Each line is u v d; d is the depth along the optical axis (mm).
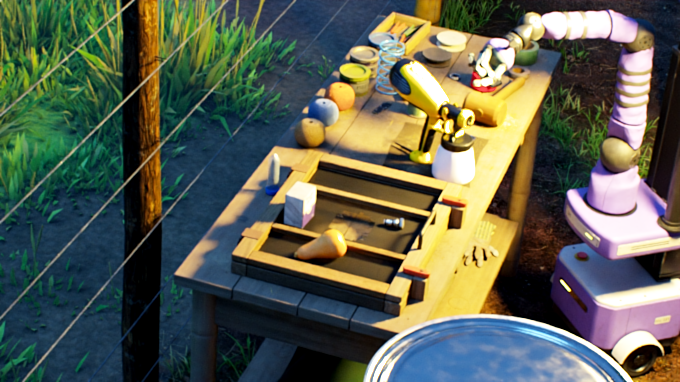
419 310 3552
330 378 4046
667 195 4597
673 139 4529
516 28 4168
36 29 6337
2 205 5282
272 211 3770
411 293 3581
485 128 4321
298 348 4241
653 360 4683
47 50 6246
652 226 4487
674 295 4651
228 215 3843
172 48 6162
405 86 4037
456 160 4007
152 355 4265
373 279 3590
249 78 6104
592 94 6294
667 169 4580
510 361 3242
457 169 4015
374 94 4450
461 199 3842
